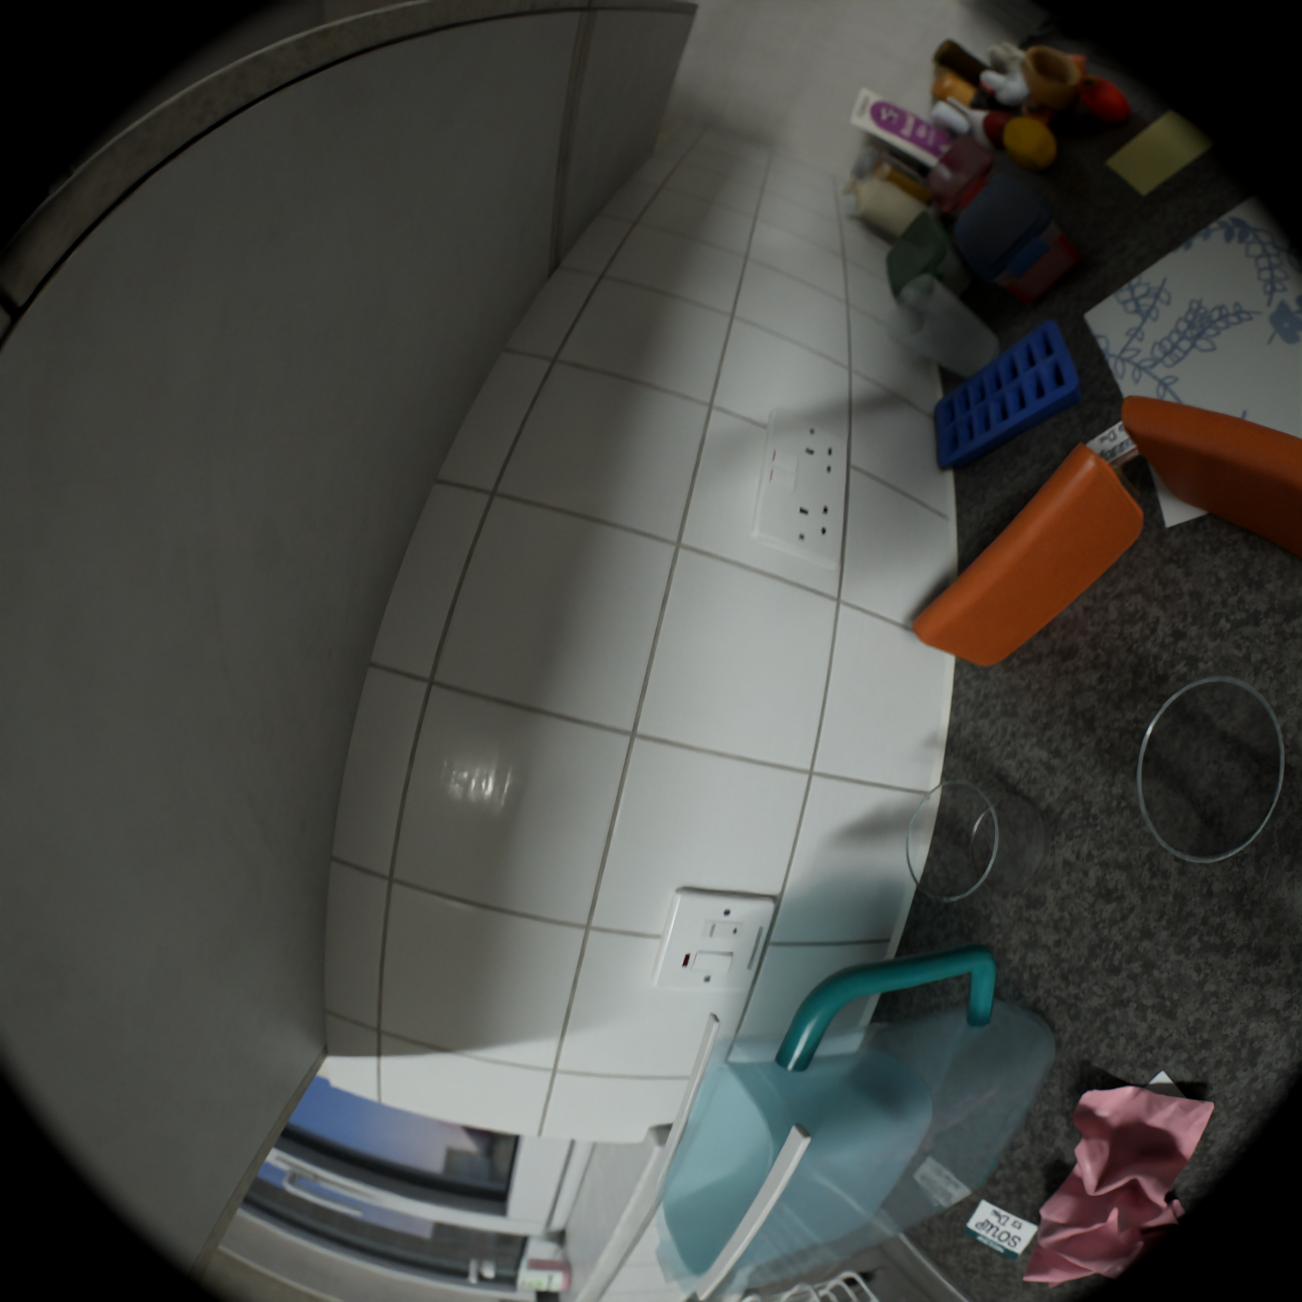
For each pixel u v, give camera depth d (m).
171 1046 0.066
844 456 0.381
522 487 0.321
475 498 0.313
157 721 0.094
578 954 0.289
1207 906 0.092
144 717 0.087
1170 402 0.102
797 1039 0.154
